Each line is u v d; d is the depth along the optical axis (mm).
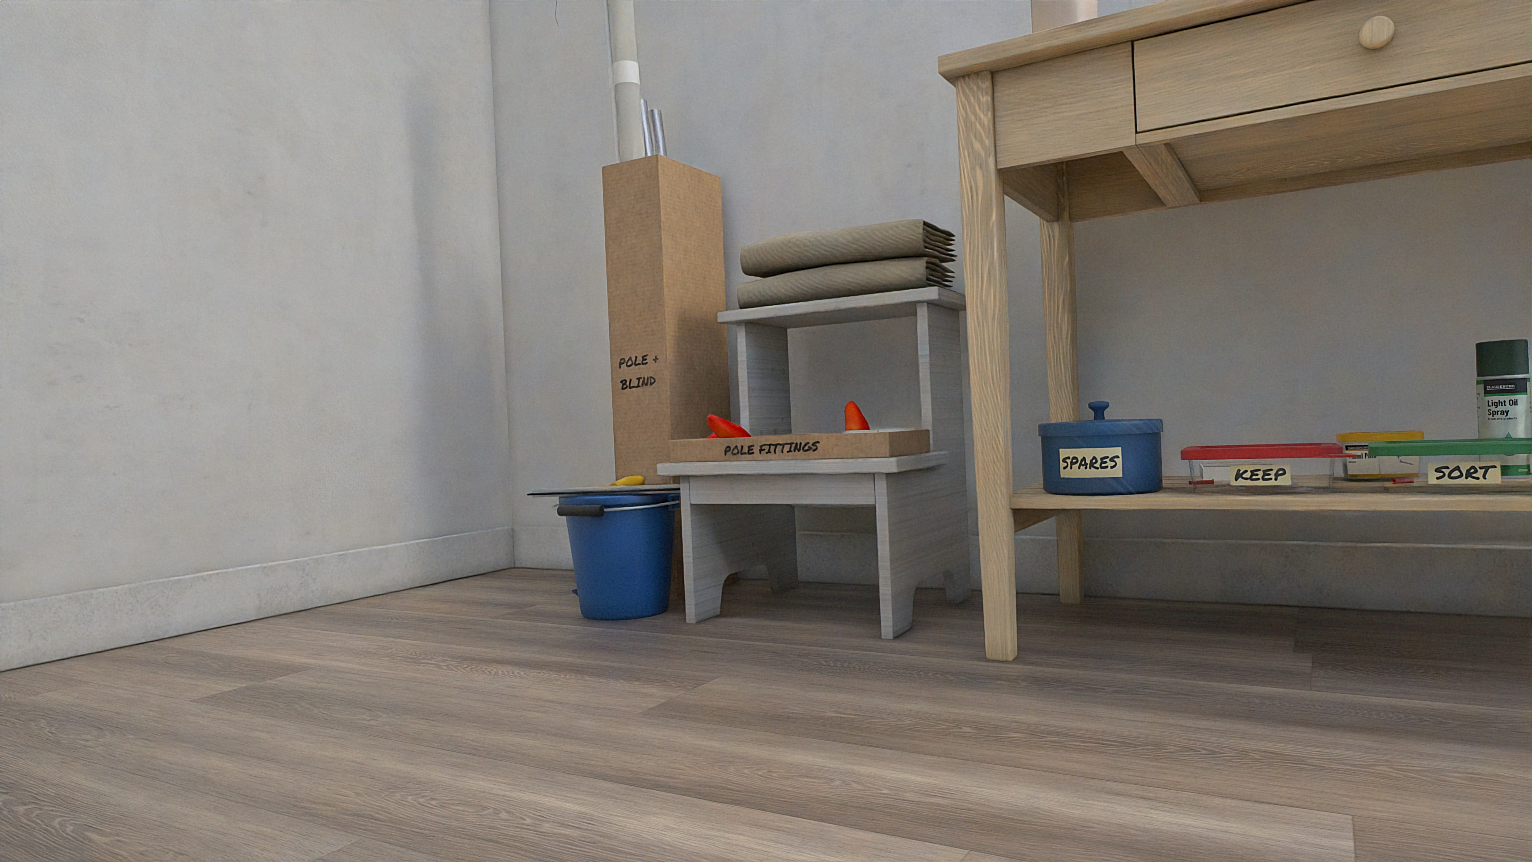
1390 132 1122
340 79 1863
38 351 1409
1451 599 1309
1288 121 1016
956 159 1659
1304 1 994
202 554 1604
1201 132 1045
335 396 1830
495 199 2204
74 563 1440
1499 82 919
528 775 843
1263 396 1431
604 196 1746
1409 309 1337
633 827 723
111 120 1506
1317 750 821
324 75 1833
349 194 1872
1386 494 1010
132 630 1492
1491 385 1138
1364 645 1167
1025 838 675
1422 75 942
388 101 1958
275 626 1600
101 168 1491
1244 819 690
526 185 2163
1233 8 1004
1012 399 1621
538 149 2142
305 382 1777
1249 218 1434
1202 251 1467
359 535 1865
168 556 1557
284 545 1730
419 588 1946
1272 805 712
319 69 1825
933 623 1400
